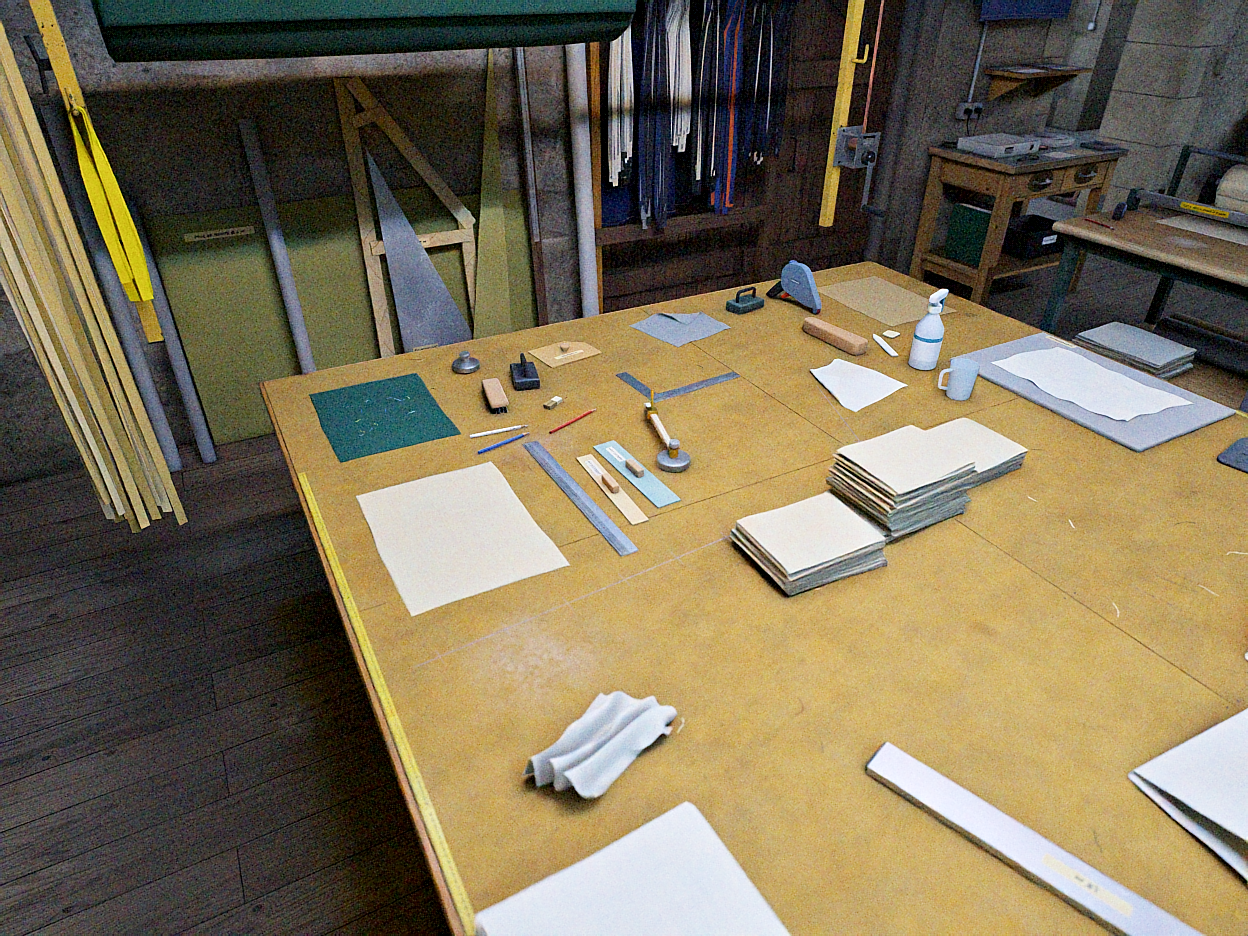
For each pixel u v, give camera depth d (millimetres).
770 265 4953
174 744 2209
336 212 3394
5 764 2154
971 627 1450
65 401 2186
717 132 3890
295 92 3123
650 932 920
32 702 2332
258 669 2444
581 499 1776
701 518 1726
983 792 1164
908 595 1521
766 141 4113
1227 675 1356
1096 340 3751
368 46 2145
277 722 2276
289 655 2493
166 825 2005
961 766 1201
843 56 2882
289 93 3115
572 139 3636
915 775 1168
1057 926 1003
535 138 3666
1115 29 9508
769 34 3777
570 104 3564
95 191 1959
